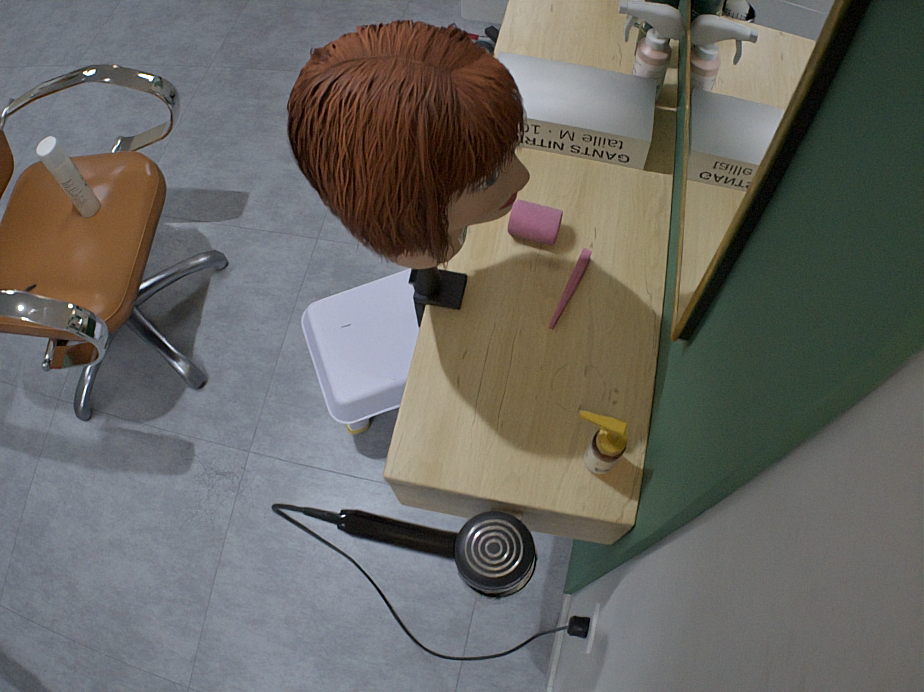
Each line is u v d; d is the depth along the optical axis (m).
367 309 1.589
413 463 0.853
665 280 0.941
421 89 0.554
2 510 1.649
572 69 1.003
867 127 0.315
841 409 0.342
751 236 0.532
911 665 0.217
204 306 1.868
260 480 1.681
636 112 0.968
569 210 0.985
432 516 1.640
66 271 1.393
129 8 2.407
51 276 1.391
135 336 1.840
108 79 1.338
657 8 0.896
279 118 2.117
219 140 2.094
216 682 1.487
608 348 0.903
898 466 0.274
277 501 1.660
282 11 2.326
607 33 1.126
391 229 0.639
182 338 1.833
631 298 0.930
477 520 0.751
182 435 1.728
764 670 0.367
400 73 0.558
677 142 1.015
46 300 1.151
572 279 0.929
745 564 0.456
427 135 0.552
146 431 1.734
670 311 0.866
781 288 0.438
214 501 1.661
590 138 0.975
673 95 1.068
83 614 1.545
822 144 0.384
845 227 0.337
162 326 1.849
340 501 1.658
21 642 1.508
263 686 1.486
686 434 0.650
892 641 0.238
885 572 0.262
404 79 0.558
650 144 1.029
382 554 1.607
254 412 1.748
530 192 0.998
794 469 0.406
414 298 0.924
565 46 1.113
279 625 1.543
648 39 0.950
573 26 1.133
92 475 1.689
